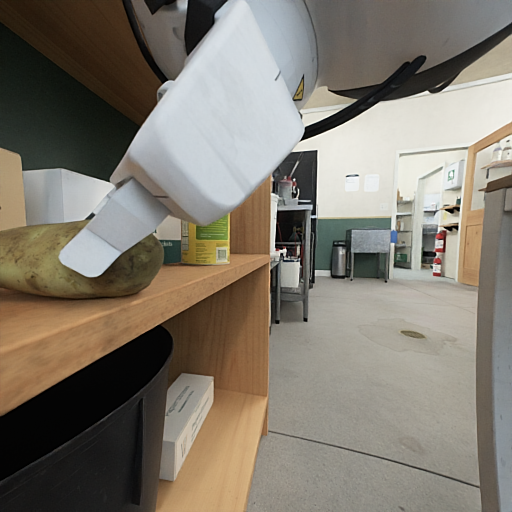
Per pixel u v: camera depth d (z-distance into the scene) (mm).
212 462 496
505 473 345
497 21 120
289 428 733
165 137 66
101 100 564
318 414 793
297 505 535
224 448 527
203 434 563
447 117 3565
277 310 1638
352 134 3863
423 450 682
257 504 535
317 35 149
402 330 1569
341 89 179
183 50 168
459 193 3870
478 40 124
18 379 81
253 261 449
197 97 68
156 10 147
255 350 697
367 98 145
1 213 172
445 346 1348
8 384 78
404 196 5833
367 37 139
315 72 163
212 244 338
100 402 375
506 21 121
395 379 1006
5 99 397
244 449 525
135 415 195
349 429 736
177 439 465
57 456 144
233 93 75
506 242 327
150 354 347
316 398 871
